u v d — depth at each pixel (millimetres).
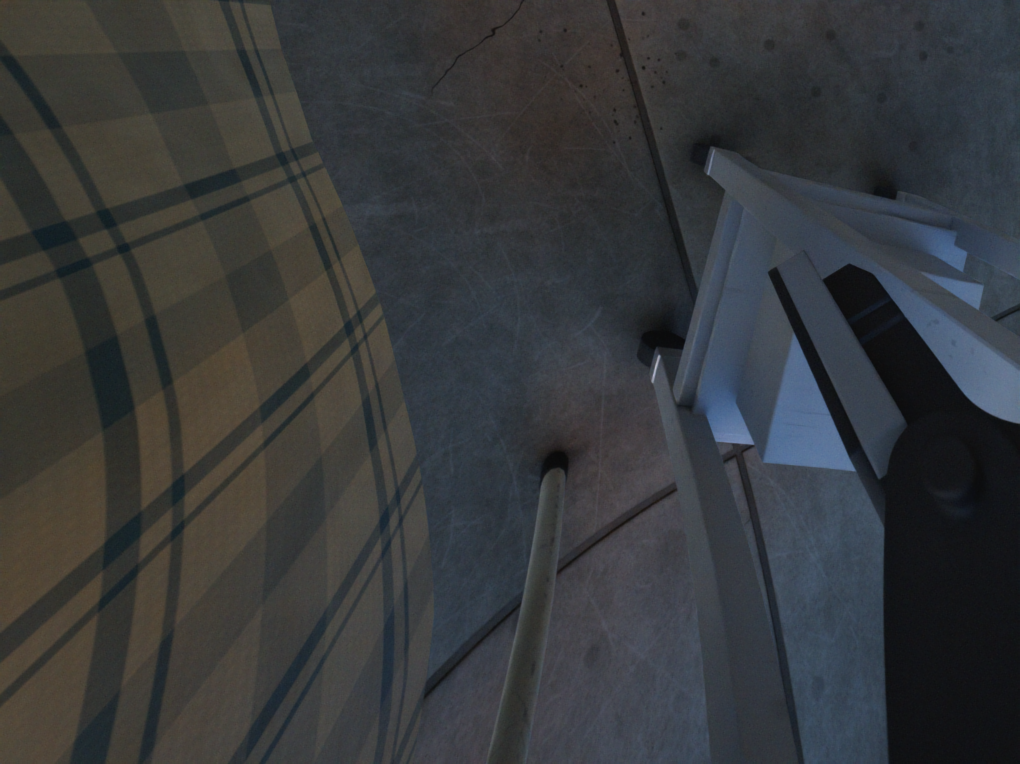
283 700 187
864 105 990
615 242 870
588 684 866
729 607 474
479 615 827
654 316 887
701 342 697
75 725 153
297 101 224
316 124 763
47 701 149
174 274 162
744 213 700
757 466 933
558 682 856
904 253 731
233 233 178
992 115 1066
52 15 161
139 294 156
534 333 837
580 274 855
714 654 469
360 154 776
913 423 60
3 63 151
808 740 953
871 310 83
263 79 209
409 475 231
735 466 922
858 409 65
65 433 145
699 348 696
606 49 867
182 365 161
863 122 989
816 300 83
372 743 217
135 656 158
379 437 218
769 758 421
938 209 833
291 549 185
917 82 1020
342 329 208
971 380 293
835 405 67
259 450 176
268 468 178
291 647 187
